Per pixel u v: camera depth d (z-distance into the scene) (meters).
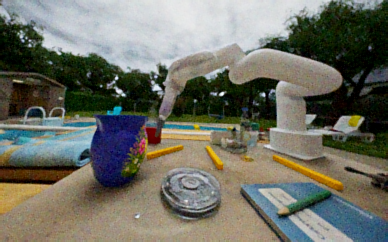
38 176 0.253
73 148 0.277
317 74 0.298
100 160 0.176
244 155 0.362
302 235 0.119
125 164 0.186
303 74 0.300
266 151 0.410
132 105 19.944
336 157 0.383
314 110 10.912
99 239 0.116
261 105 18.094
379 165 2.101
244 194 0.186
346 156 2.499
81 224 0.130
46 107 6.716
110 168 0.178
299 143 0.366
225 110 20.114
